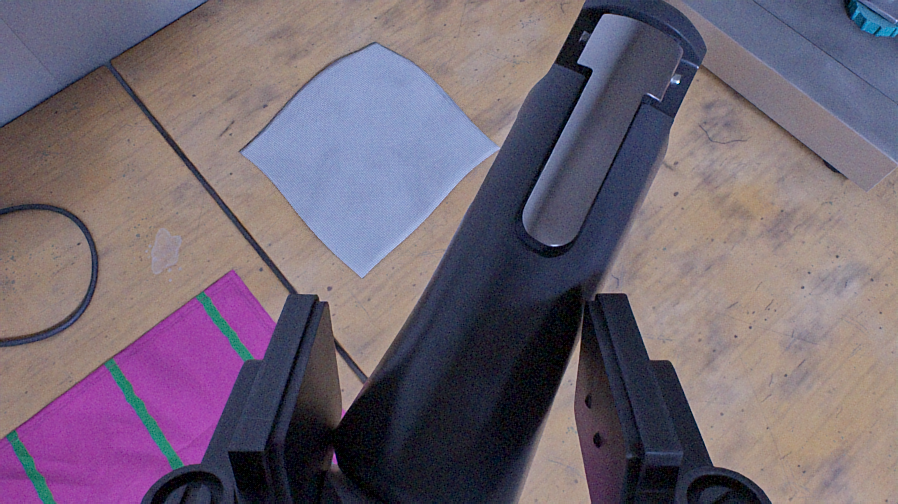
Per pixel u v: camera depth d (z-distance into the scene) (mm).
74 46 531
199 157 519
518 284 121
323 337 121
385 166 510
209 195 506
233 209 500
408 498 111
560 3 571
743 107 524
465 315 121
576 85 131
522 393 119
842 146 469
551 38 556
